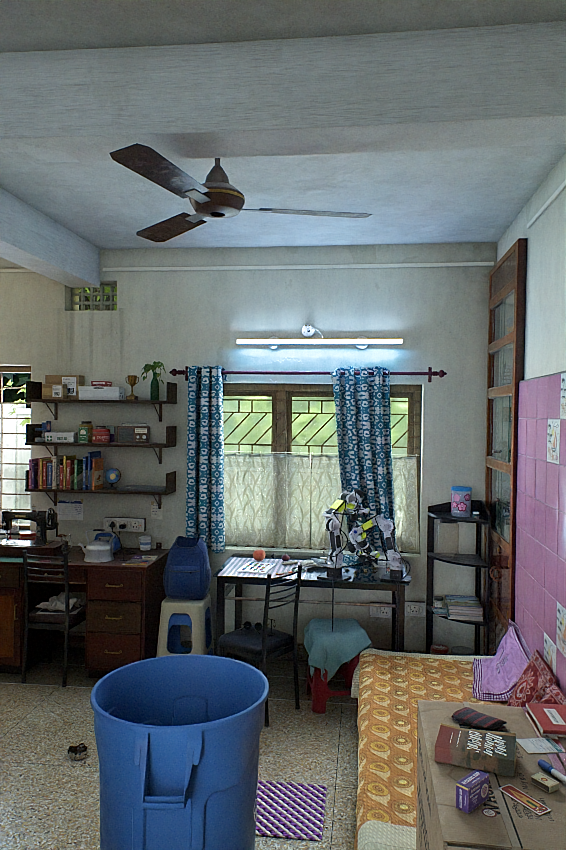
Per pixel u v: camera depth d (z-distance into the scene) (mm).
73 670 4536
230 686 2634
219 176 2512
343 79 2115
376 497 4670
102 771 2199
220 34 2118
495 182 3411
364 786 2513
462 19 2028
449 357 4609
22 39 2171
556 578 2947
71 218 4138
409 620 4677
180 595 4378
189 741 2079
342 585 4055
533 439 3373
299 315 4730
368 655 3848
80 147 2318
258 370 4774
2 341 5006
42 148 2334
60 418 4962
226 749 2149
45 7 2000
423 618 4665
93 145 2298
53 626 4309
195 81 2173
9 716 3860
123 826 2156
